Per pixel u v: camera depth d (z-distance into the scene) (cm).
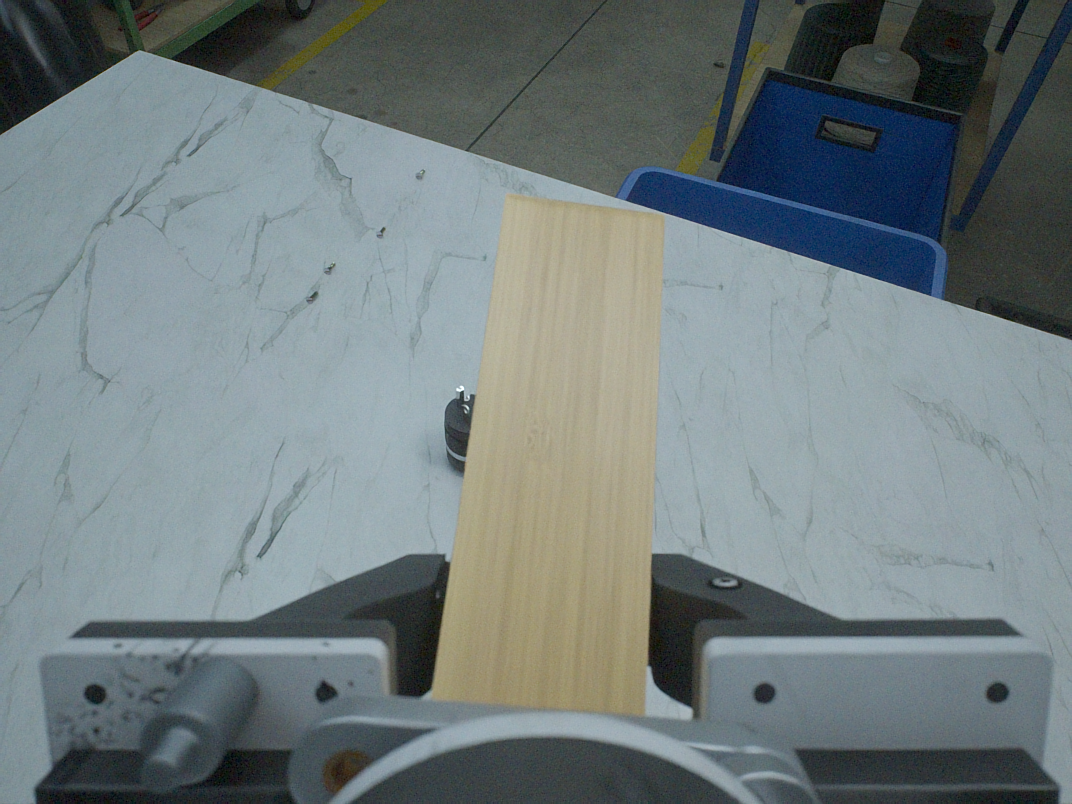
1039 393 69.3
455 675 15.0
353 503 59.6
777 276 77.3
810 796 8.4
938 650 10.5
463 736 7.9
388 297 73.3
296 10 252.5
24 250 75.1
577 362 18.0
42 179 81.8
